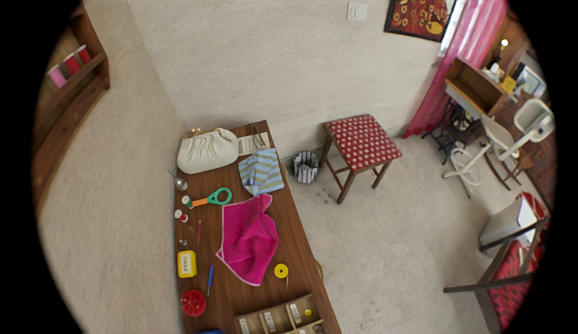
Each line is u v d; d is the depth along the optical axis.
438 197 1.304
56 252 0.101
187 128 0.869
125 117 0.368
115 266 0.223
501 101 0.702
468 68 0.953
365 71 0.971
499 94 0.752
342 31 0.731
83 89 0.193
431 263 0.986
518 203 0.759
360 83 1.038
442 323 0.707
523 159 0.966
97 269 0.174
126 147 0.362
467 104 0.939
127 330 0.171
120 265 0.238
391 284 0.945
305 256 0.466
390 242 1.120
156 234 0.413
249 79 0.798
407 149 1.641
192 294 0.356
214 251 0.468
